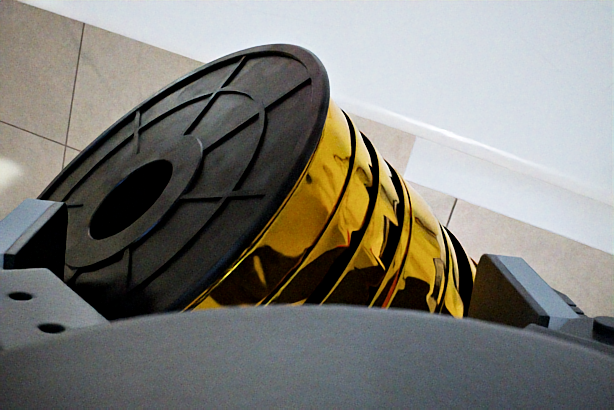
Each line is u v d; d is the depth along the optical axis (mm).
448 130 485
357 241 153
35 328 83
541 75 460
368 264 153
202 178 159
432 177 517
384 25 472
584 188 478
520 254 1421
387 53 478
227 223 142
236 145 161
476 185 511
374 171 166
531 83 463
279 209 141
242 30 495
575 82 456
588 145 466
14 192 1648
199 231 145
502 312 147
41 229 138
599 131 462
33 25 1503
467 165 508
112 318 142
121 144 196
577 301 1424
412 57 475
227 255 134
